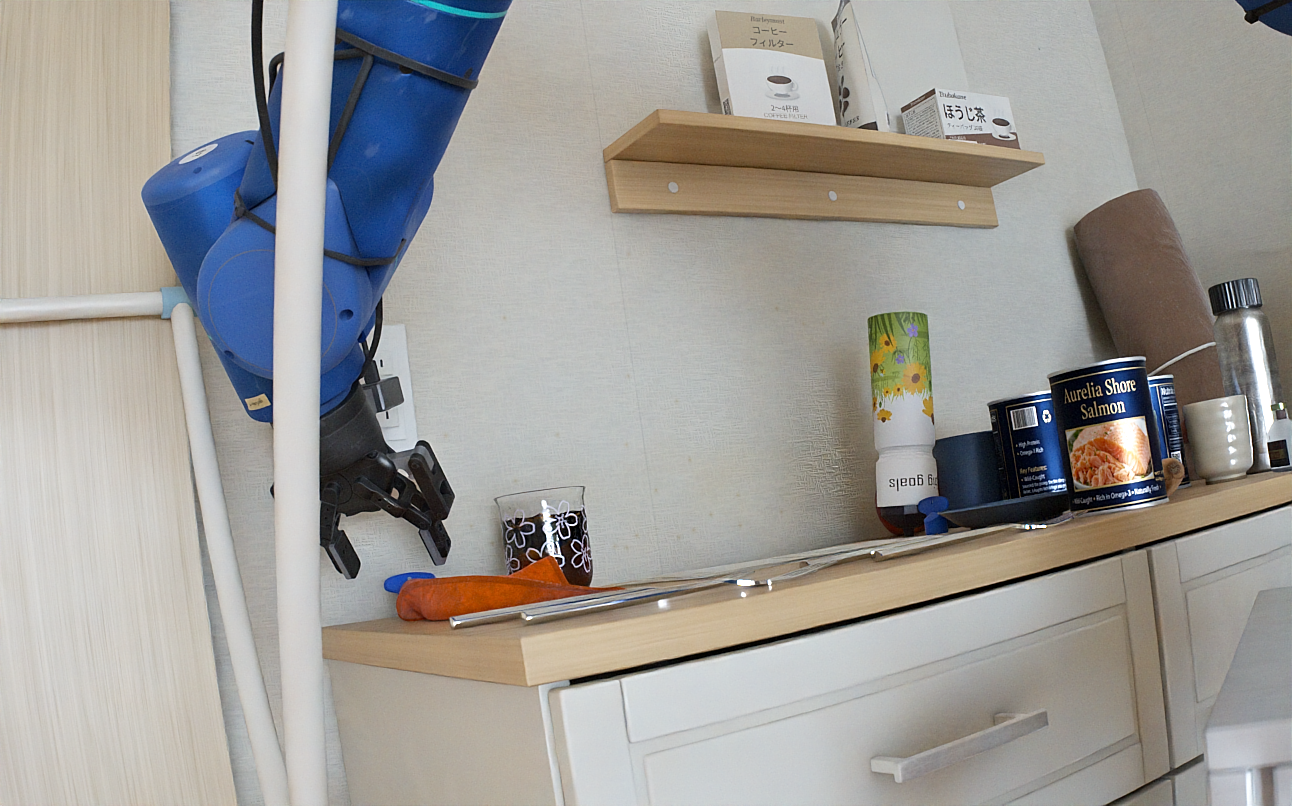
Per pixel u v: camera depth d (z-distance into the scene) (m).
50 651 0.781
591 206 1.146
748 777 0.579
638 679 0.557
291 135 0.394
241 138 0.722
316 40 0.386
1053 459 1.051
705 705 0.573
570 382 1.101
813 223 1.292
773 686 0.596
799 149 1.198
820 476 1.234
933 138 1.256
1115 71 1.668
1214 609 0.817
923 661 0.651
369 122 0.553
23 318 0.790
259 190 0.583
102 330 0.842
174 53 0.951
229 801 0.829
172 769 0.812
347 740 0.885
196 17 0.967
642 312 1.155
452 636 0.619
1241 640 0.479
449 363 1.042
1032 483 1.056
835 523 1.234
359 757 0.858
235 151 0.701
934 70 1.453
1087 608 0.735
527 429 1.070
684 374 1.168
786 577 0.689
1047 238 1.511
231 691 0.892
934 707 0.650
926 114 1.328
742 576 0.741
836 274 1.296
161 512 0.844
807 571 0.689
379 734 0.800
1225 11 1.474
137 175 0.874
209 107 0.962
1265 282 1.474
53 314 0.801
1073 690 0.716
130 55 0.884
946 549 0.750
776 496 1.200
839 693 0.620
